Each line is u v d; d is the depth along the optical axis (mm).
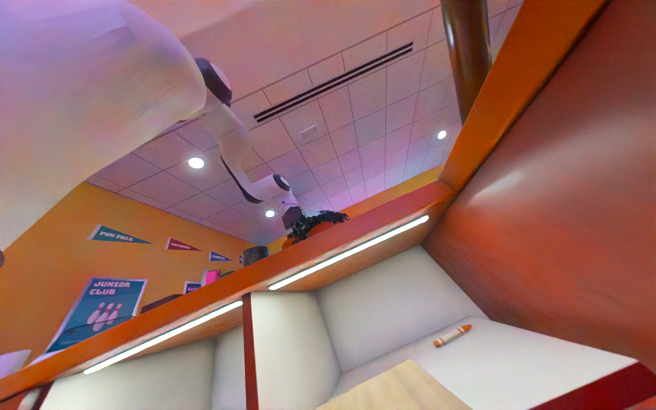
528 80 119
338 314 467
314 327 390
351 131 2775
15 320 1194
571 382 141
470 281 361
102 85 114
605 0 84
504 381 171
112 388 311
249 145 550
